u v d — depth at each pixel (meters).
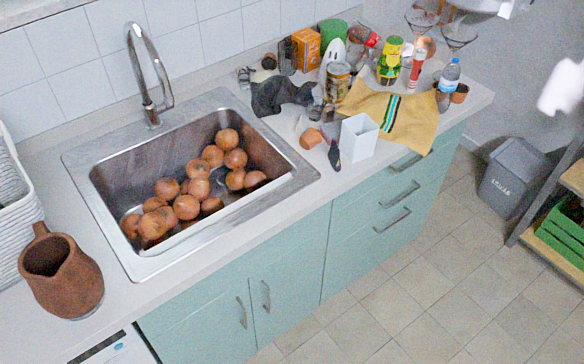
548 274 1.951
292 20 1.493
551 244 1.891
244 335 1.460
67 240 0.812
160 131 1.263
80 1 1.019
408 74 1.434
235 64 1.449
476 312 1.841
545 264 1.986
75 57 1.124
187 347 1.254
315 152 1.200
